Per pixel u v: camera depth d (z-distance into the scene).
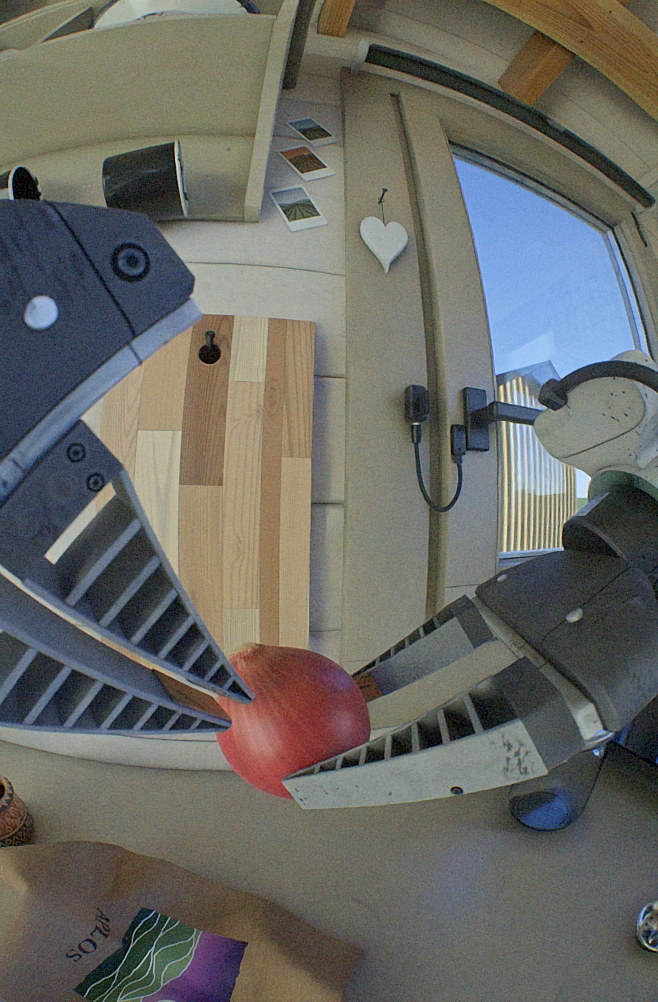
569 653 0.076
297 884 0.183
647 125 0.409
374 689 0.171
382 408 0.375
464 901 0.149
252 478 0.336
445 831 0.237
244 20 0.162
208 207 0.347
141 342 0.064
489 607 0.168
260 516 0.336
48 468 0.052
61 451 0.053
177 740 0.337
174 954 0.093
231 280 0.365
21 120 0.209
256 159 0.324
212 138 0.349
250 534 0.334
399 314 0.384
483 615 0.162
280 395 0.344
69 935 0.067
